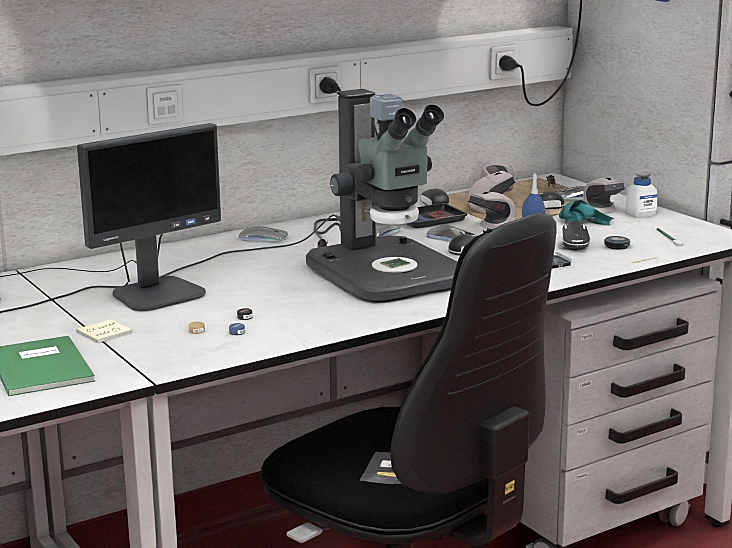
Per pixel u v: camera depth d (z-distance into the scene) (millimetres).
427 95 3295
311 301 2709
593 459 3025
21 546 3110
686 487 3233
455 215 3271
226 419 3232
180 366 2394
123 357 2439
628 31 3363
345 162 2874
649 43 3308
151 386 2314
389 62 3208
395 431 2349
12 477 2972
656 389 3080
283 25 3115
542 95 3583
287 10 3110
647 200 3235
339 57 3133
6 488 2968
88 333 2533
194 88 2955
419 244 2957
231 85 3001
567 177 3618
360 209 2898
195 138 2694
